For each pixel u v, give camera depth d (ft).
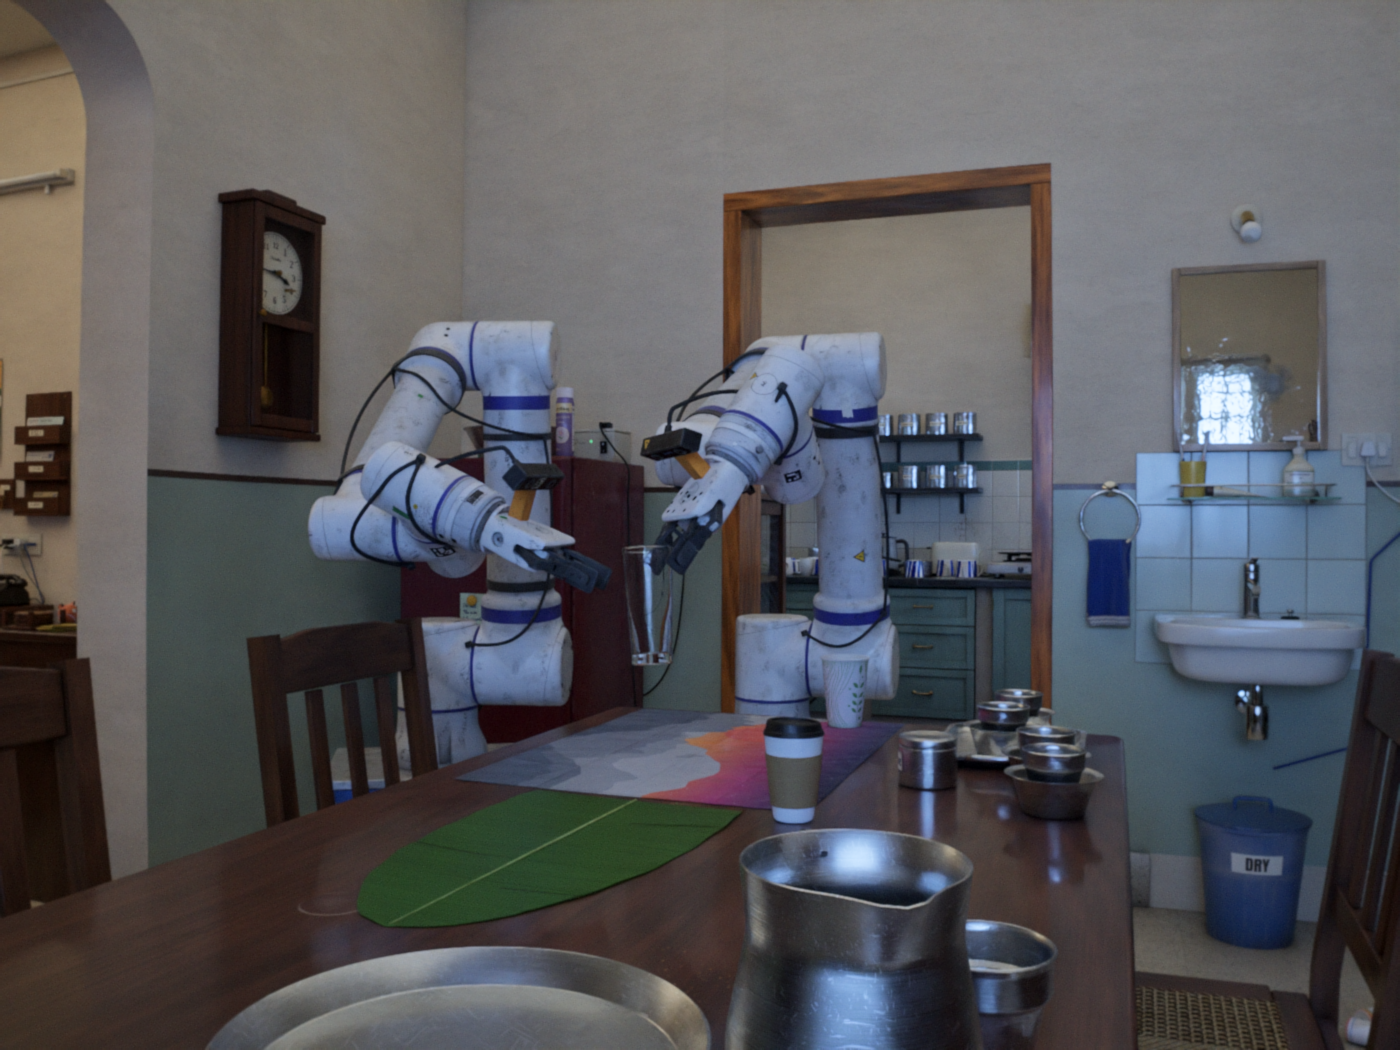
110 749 8.888
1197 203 10.387
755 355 7.097
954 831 3.860
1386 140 9.833
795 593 20.724
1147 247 10.539
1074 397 10.763
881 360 7.231
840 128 11.564
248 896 3.111
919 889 1.709
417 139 12.202
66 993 2.417
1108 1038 2.250
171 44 8.922
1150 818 10.495
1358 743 4.623
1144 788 10.517
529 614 7.158
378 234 11.569
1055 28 10.831
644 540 12.281
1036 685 10.854
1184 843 10.389
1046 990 1.938
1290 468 9.845
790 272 22.715
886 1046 1.436
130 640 8.816
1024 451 21.132
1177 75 10.447
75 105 15.280
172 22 8.925
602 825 3.921
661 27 12.256
